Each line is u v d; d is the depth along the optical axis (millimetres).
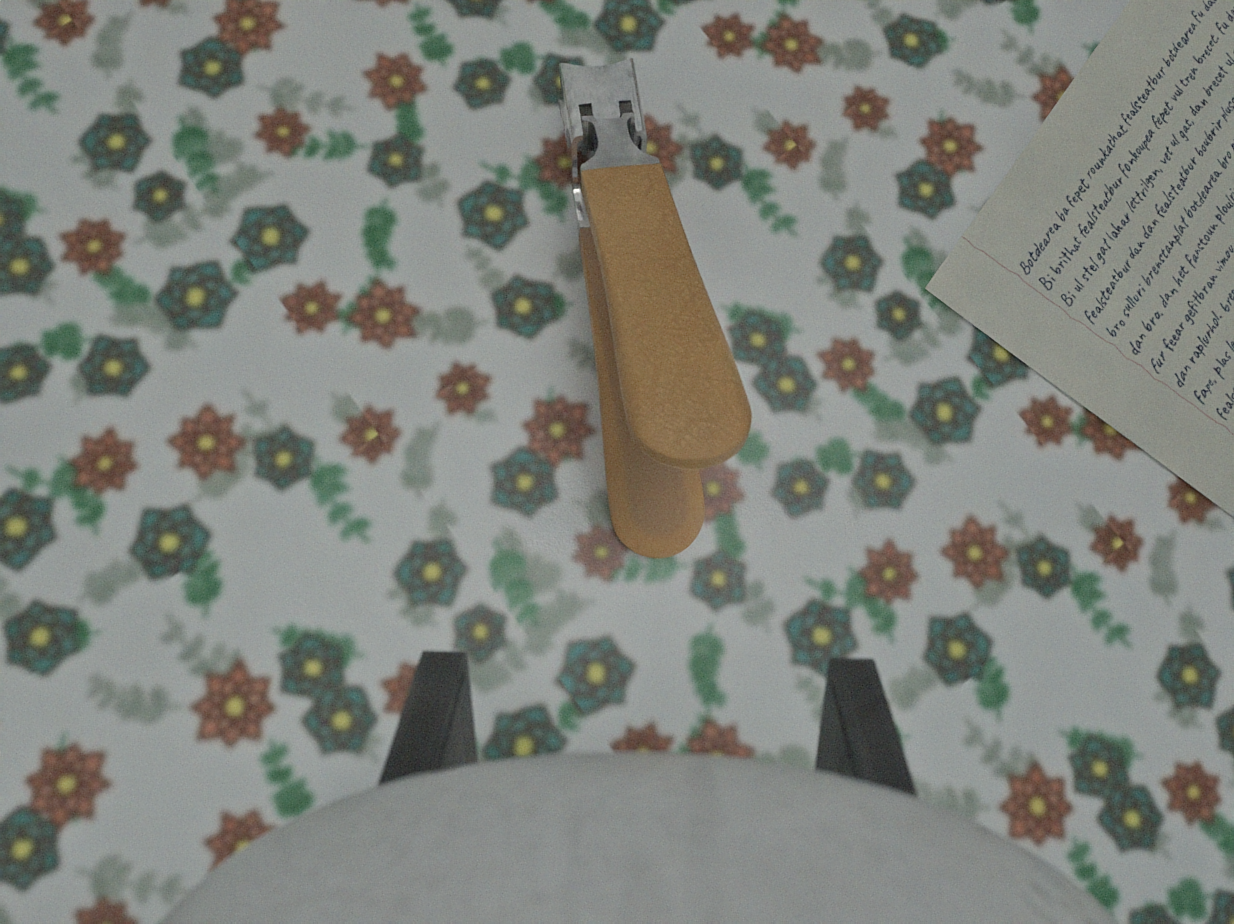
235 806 191
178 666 195
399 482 206
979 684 210
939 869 53
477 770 60
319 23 225
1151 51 246
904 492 217
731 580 209
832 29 239
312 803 192
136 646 195
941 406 222
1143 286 233
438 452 209
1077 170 237
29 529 197
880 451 219
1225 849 209
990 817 205
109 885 186
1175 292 233
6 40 217
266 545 201
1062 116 240
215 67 221
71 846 187
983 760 207
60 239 209
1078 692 212
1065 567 218
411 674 199
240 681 195
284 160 218
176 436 204
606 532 209
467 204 220
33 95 215
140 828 188
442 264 217
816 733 205
